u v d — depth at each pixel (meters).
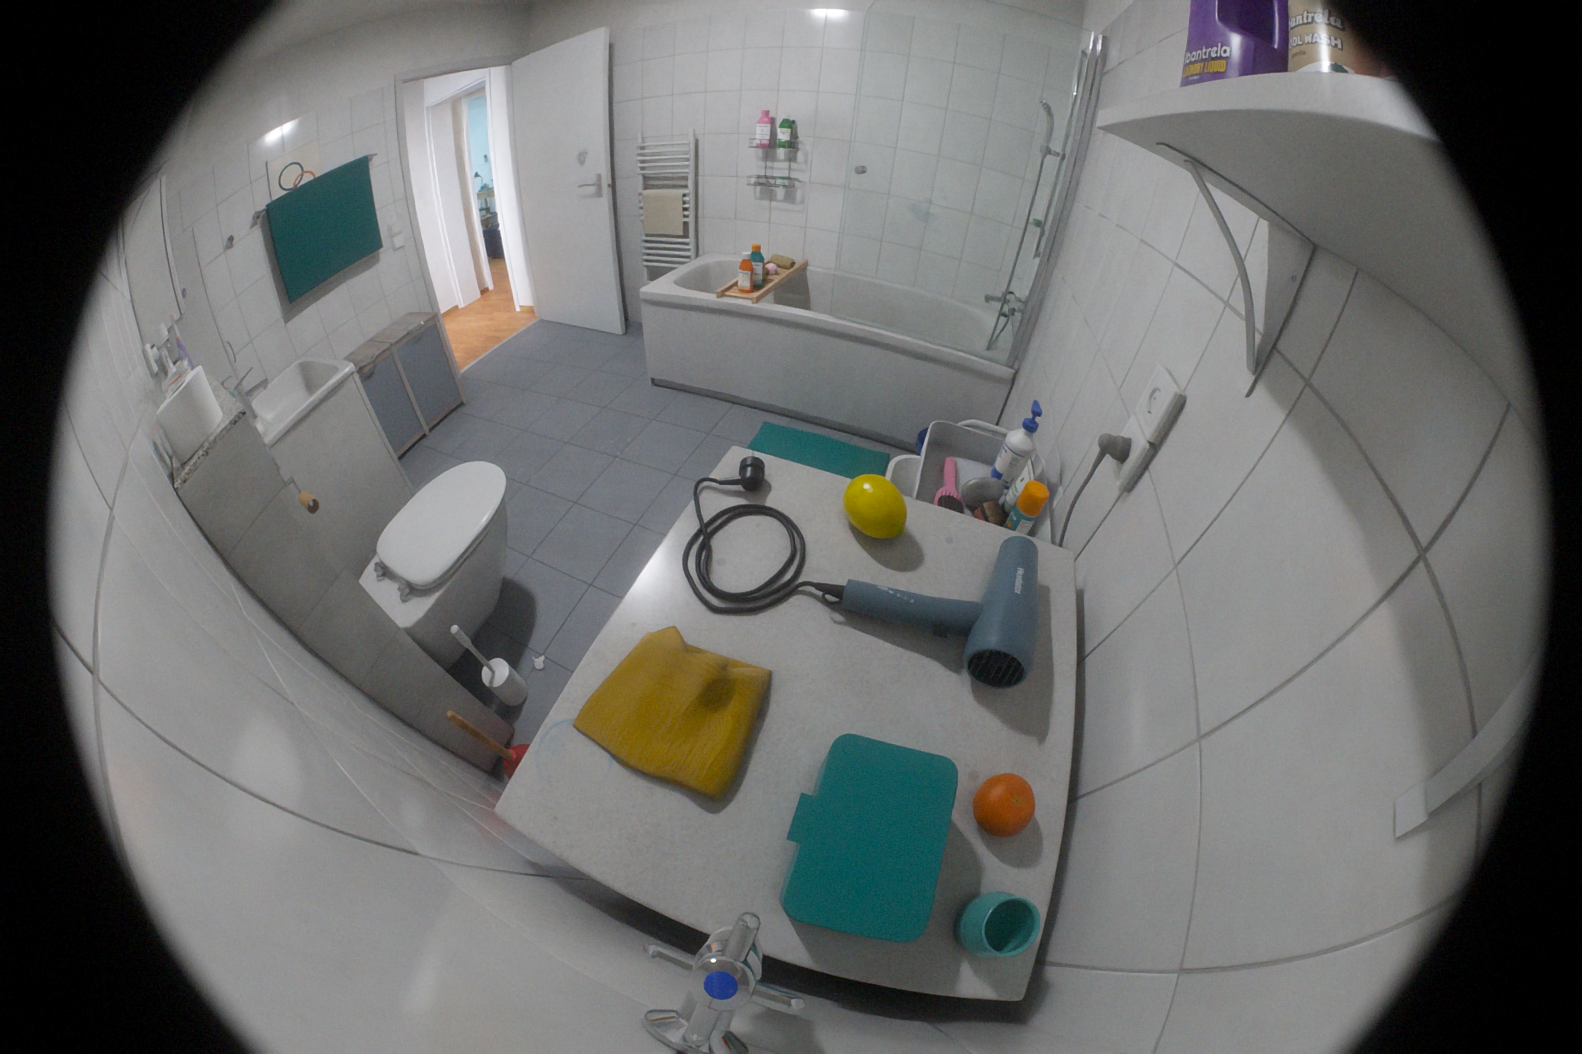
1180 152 0.198
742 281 1.844
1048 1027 0.231
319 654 0.510
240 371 0.909
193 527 0.221
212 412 0.253
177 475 0.203
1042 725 0.458
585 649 1.367
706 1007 0.122
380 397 1.621
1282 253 0.226
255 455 0.336
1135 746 0.374
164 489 0.154
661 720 0.428
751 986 0.129
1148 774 0.332
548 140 1.822
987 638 0.448
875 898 0.278
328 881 0.081
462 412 2.150
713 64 1.507
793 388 2.071
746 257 1.756
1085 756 0.464
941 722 0.460
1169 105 0.127
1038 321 1.430
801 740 0.440
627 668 0.467
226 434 0.273
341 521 1.057
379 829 0.174
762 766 0.420
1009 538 0.579
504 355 2.578
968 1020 0.280
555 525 1.683
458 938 0.123
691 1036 0.111
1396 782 0.067
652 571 0.558
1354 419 0.161
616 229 2.391
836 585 0.537
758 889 0.341
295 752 0.155
